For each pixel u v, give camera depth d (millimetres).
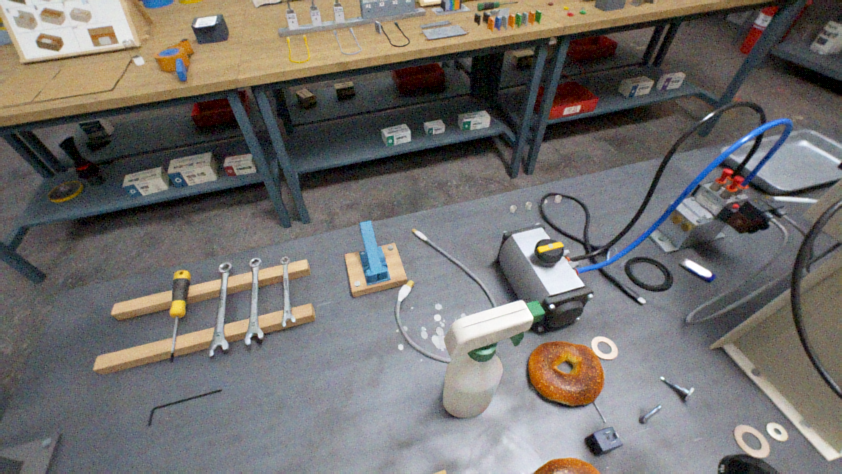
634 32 3401
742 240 675
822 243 661
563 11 1567
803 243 367
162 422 510
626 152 2169
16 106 1216
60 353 591
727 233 688
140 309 620
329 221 1902
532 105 1726
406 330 587
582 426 480
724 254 655
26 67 1451
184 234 1893
